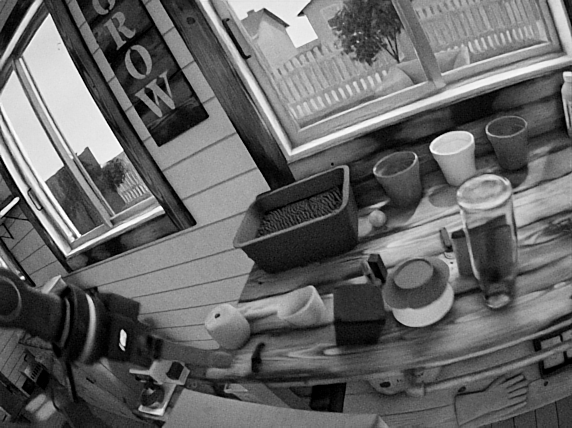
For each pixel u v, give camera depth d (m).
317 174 0.837
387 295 0.467
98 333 0.221
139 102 0.874
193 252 1.185
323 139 0.875
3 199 1.374
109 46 0.787
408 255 0.611
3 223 1.505
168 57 0.784
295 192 0.864
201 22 0.717
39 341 1.307
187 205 1.068
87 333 0.215
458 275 0.506
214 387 1.318
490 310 0.415
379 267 0.568
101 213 1.283
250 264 1.155
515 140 0.577
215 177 0.986
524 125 0.602
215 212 1.059
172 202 1.050
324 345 0.532
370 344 0.481
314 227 0.675
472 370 0.868
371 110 0.838
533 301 0.378
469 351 0.394
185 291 1.332
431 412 0.825
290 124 0.907
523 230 0.492
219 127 0.893
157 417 1.267
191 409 0.491
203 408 0.484
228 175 0.973
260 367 0.552
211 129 0.901
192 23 0.721
